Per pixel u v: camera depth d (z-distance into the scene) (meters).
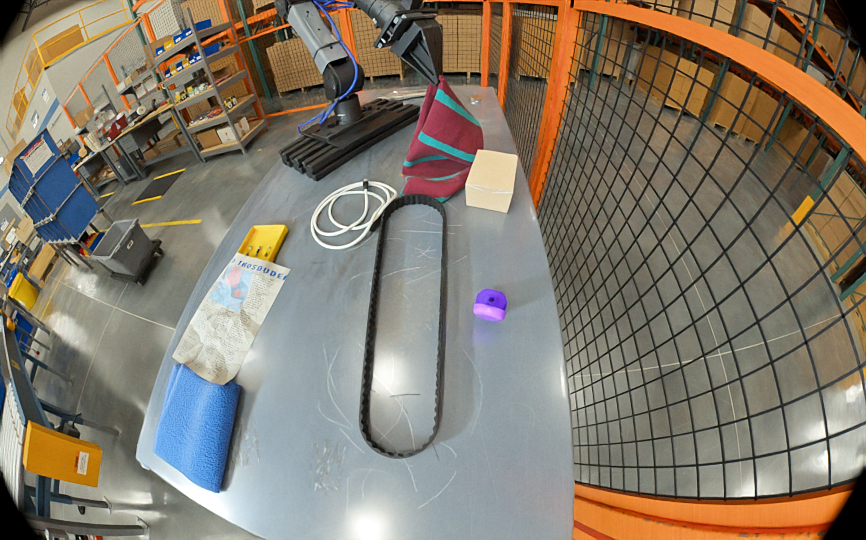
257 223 0.459
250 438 0.235
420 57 0.351
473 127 0.454
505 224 0.419
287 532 0.171
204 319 0.333
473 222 0.424
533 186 1.064
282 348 0.308
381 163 0.546
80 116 1.861
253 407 0.259
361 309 0.340
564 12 0.524
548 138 0.862
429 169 0.514
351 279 0.370
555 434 0.233
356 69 0.473
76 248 1.535
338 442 0.240
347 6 0.419
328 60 0.447
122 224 1.449
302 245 0.415
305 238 0.425
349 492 0.207
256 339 0.316
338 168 0.548
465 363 0.291
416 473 0.220
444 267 0.374
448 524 0.185
